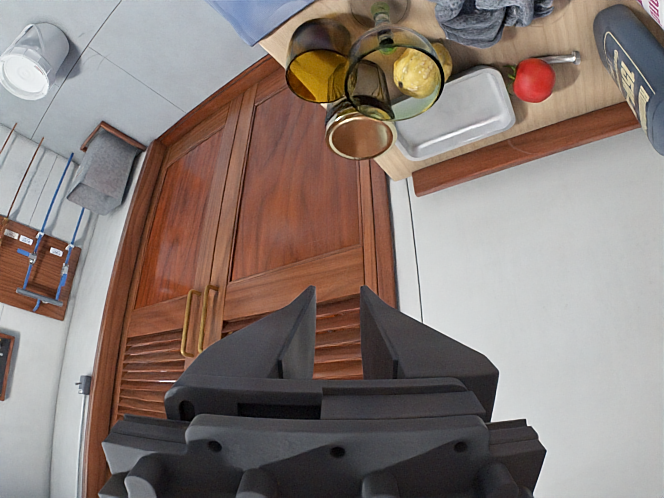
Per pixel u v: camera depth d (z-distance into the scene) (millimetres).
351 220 887
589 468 366
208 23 1201
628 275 424
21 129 1589
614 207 464
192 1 1107
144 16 1136
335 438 52
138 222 1600
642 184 444
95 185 1563
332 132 404
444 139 555
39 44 1021
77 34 1150
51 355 1563
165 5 1107
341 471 53
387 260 668
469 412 57
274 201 1095
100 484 1108
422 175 631
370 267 685
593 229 475
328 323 818
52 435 1432
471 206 615
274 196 1105
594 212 482
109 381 1292
